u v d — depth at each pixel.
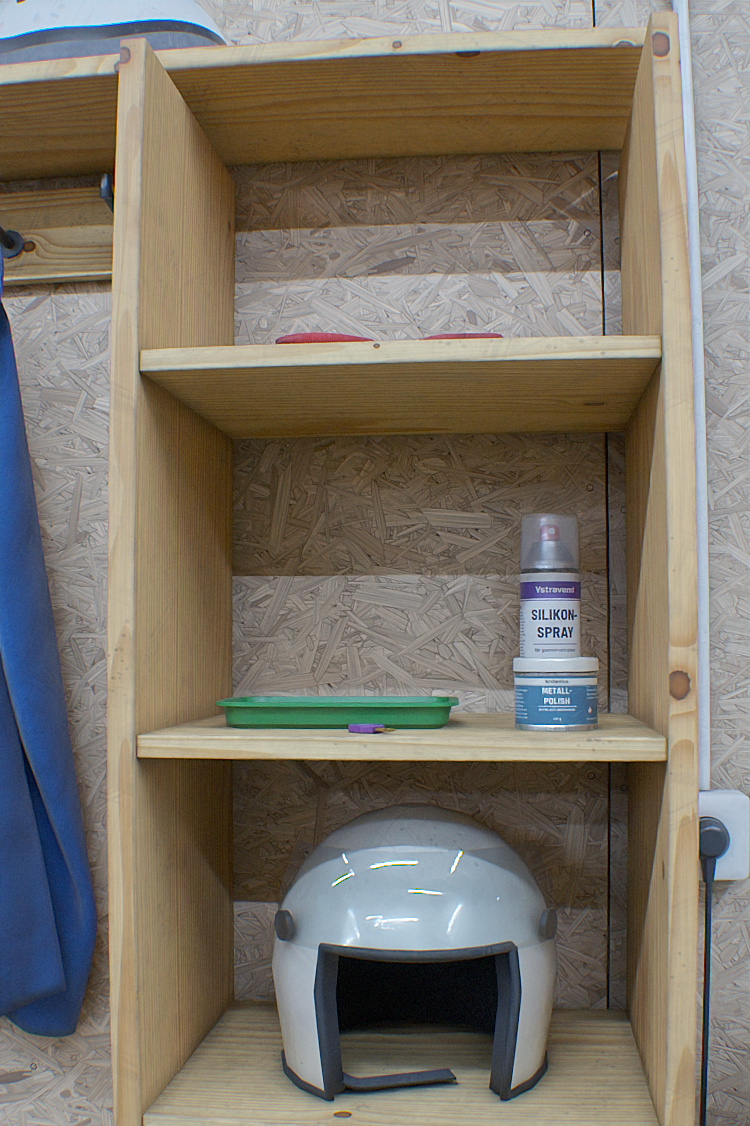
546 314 1.258
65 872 1.235
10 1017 1.240
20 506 1.176
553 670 0.975
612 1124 0.916
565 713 0.974
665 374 0.908
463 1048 1.105
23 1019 1.228
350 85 1.101
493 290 1.265
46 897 1.169
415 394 1.053
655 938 0.973
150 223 0.984
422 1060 1.073
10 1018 1.240
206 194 1.166
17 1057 1.292
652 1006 0.986
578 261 1.257
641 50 1.025
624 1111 0.942
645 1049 1.033
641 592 1.091
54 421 1.311
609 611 1.246
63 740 1.190
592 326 1.253
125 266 0.955
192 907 1.105
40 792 1.175
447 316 1.269
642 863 1.081
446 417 1.161
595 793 1.237
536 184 1.264
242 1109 0.953
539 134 1.212
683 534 0.902
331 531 1.275
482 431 1.238
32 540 1.189
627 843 1.232
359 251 1.281
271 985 1.266
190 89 1.104
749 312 1.236
